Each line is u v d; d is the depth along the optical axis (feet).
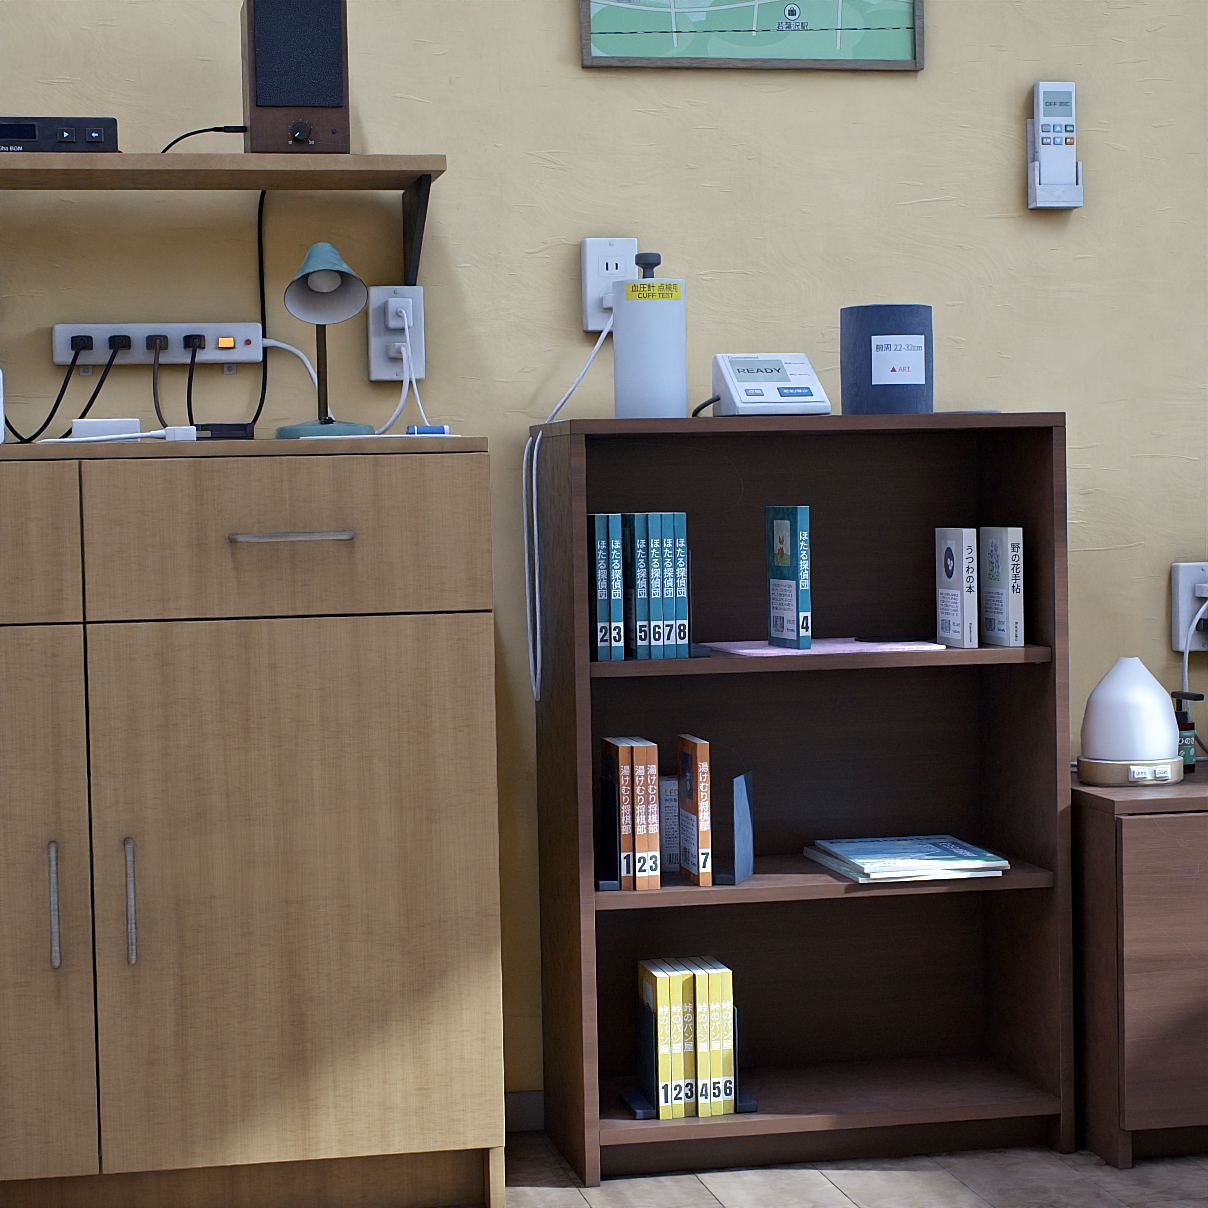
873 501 11.481
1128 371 11.766
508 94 11.180
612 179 11.281
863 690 11.507
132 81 10.877
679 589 10.524
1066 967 10.760
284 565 9.755
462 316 11.180
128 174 10.277
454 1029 9.949
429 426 10.156
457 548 9.877
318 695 9.799
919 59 11.467
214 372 10.990
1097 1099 10.720
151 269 10.923
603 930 11.326
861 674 11.502
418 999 9.918
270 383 11.036
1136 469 11.792
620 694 11.298
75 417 10.888
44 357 10.854
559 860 10.782
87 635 9.628
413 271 10.963
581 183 11.256
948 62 11.547
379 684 9.841
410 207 10.843
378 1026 9.892
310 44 10.365
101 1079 9.702
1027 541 10.974
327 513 9.778
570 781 10.484
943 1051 11.645
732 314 11.406
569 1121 10.728
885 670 11.522
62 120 10.223
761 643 11.151
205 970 9.759
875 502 11.483
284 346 10.989
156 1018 9.732
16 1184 9.868
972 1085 11.061
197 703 9.714
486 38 11.152
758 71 11.385
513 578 11.268
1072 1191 10.214
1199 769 11.483
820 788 11.487
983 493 11.492
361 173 10.397
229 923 9.769
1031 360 11.676
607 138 11.269
